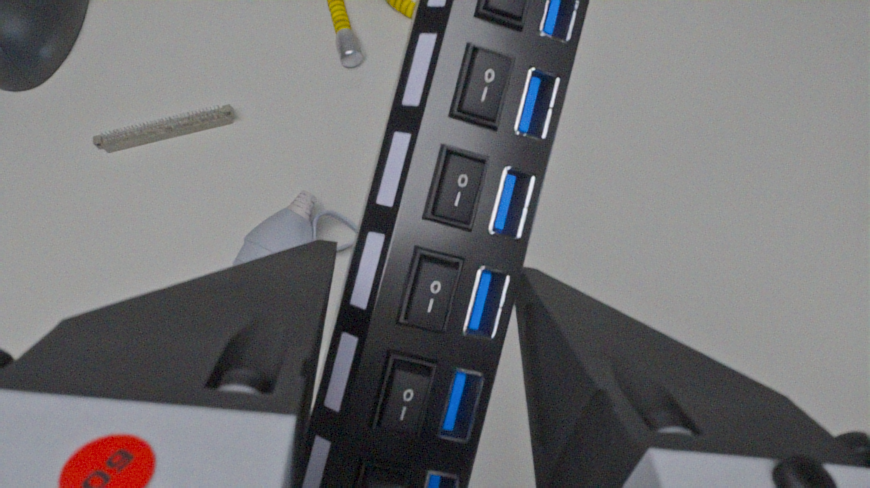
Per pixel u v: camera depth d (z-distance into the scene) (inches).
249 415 2.39
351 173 15.77
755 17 17.24
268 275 3.96
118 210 15.60
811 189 15.10
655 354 3.80
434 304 4.26
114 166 16.12
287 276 4.00
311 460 4.45
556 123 4.60
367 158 15.93
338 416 4.37
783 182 15.20
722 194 15.14
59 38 17.18
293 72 17.10
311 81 16.96
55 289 14.82
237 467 2.21
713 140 15.75
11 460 2.08
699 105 16.18
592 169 15.55
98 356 2.70
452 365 4.47
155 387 2.55
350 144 16.11
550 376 3.99
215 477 2.17
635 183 15.35
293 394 2.68
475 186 4.29
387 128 4.58
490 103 4.33
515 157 4.55
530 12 4.56
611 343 3.84
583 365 3.48
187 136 16.40
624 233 14.83
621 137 15.88
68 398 2.30
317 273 4.15
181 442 2.25
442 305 4.27
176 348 2.88
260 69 17.19
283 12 17.97
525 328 4.79
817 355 13.52
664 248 14.64
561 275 14.47
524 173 4.55
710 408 3.22
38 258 15.16
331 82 16.92
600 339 3.88
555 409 3.82
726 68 16.60
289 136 16.28
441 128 4.44
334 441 4.35
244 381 2.69
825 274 14.24
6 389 2.37
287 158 16.02
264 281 3.85
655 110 16.17
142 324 3.05
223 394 2.59
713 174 15.36
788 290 14.12
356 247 4.55
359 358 4.36
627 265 14.51
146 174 15.99
